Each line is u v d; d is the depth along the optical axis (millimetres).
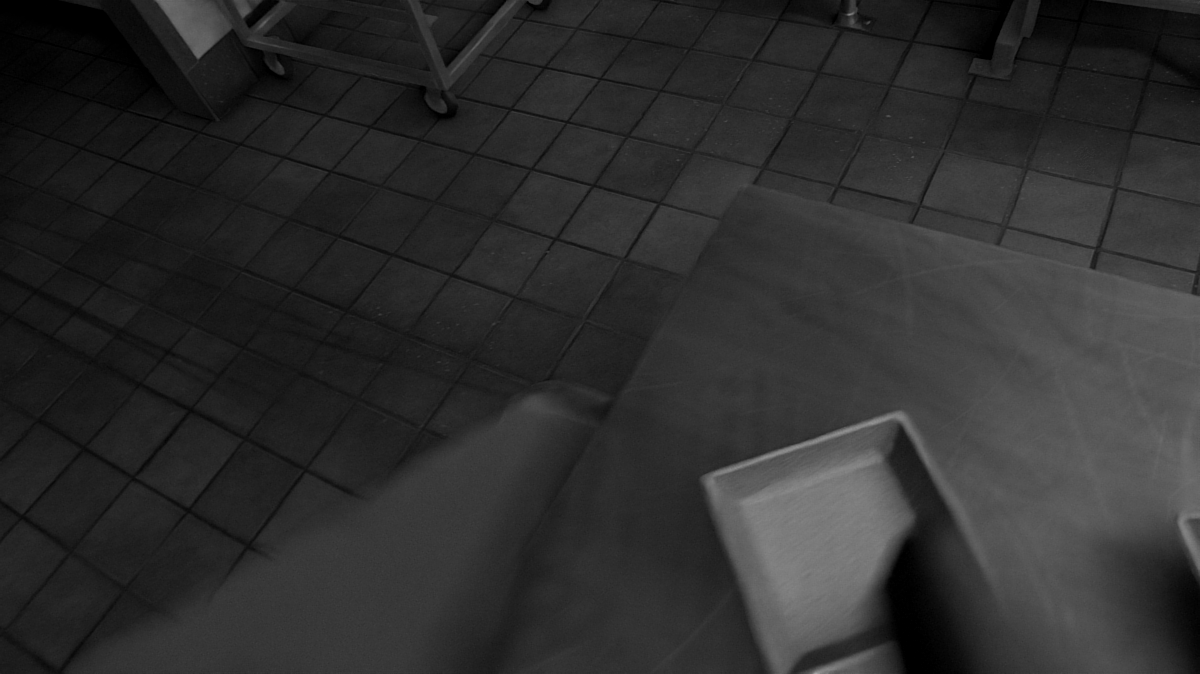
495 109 1970
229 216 1925
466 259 1708
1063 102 1663
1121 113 1619
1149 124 1591
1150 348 353
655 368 392
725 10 2031
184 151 2104
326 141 2019
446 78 1828
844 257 409
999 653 55
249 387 1619
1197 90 1618
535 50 2075
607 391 1466
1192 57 1670
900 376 367
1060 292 376
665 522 348
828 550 323
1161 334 355
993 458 338
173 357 1701
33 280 1924
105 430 1623
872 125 1720
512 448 62
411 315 1649
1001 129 1651
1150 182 1513
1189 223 1448
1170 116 1593
